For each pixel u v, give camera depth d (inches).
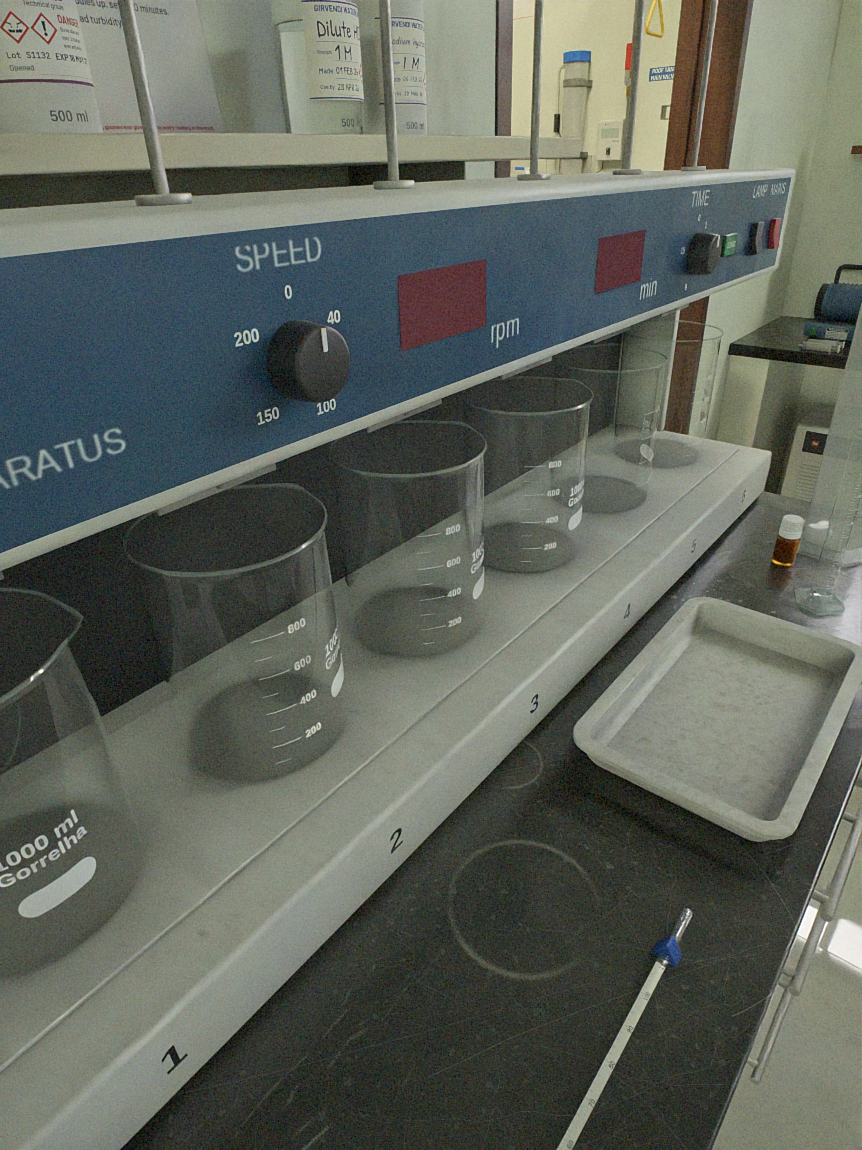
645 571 24.15
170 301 9.44
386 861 15.98
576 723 19.62
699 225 22.22
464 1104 12.49
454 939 15.23
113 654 18.15
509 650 20.41
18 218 9.32
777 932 15.09
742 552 29.70
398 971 14.65
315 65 24.51
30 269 8.01
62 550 16.26
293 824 15.11
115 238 8.65
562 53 101.41
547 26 101.15
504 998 14.10
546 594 22.76
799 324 91.92
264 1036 13.61
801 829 17.39
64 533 9.28
